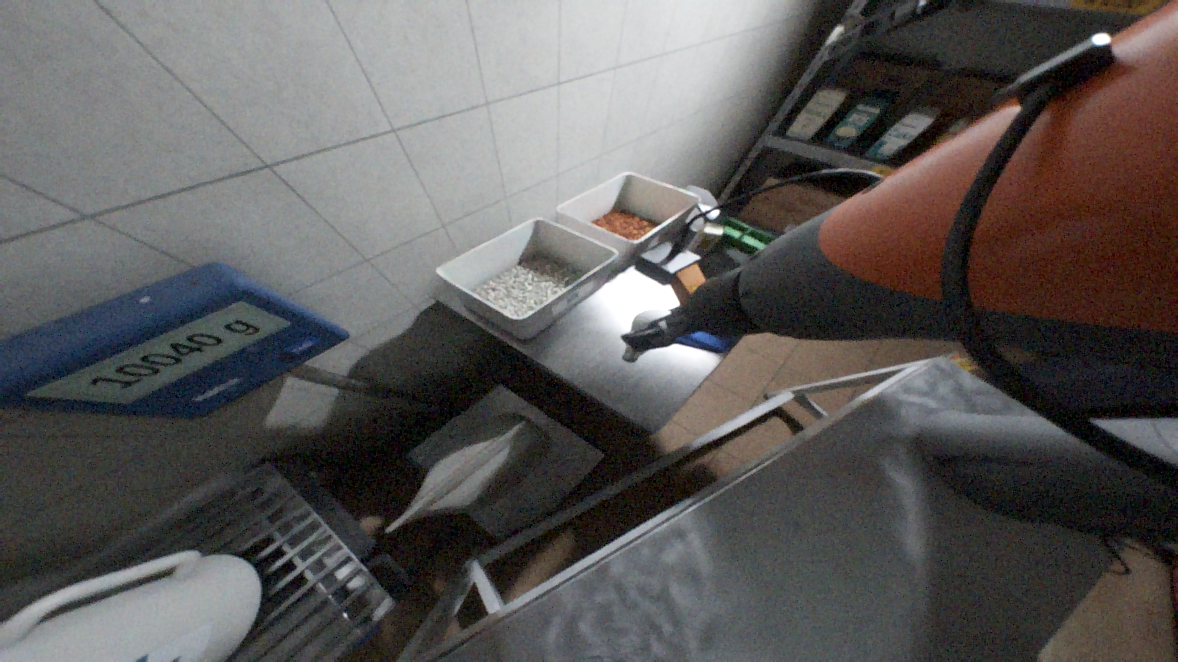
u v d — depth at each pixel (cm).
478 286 51.9
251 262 30.9
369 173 32.2
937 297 9.8
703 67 60.0
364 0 22.9
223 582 42.5
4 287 21.4
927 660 34.9
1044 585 39.2
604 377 44.9
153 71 19.1
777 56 79.3
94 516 40.7
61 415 29.5
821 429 50.2
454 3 26.6
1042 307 8.2
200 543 50.1
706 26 51.5
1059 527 43.0
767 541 41.0
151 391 26.4
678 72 55.7
